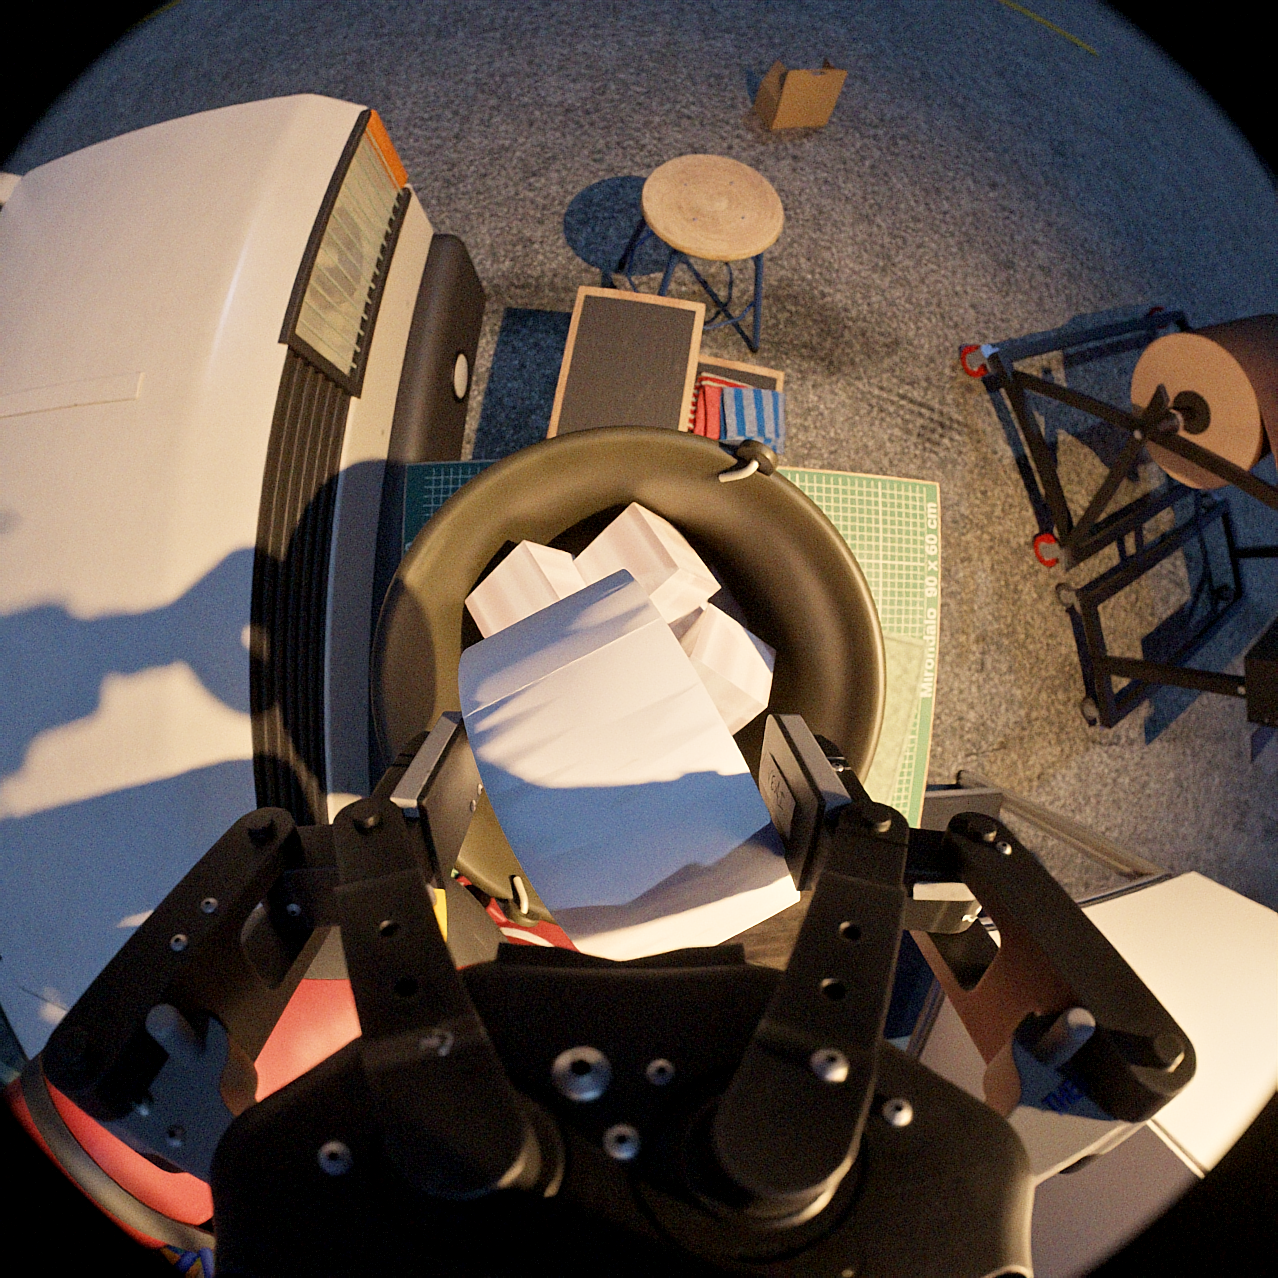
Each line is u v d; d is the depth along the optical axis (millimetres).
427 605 320
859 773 318
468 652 134
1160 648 1436
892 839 76
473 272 808
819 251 1312
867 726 319
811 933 54
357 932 51
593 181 1275
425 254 697
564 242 1287
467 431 1315
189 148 331
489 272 1286
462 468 533
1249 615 1458
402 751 107
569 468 312
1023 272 1333
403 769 101
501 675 117
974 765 1423
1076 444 1376
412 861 70
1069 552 1233
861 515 550
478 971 55
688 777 100
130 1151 79
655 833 99
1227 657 1461
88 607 369
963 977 67
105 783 382
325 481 571
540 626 127
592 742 103
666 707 104
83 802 375
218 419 400
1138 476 1392
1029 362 1353
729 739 101
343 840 72
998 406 1359
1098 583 1407
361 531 677
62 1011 353
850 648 326
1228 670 1466
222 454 409
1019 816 1110
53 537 351
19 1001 333
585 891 98
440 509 300
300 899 72
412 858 71
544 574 338
